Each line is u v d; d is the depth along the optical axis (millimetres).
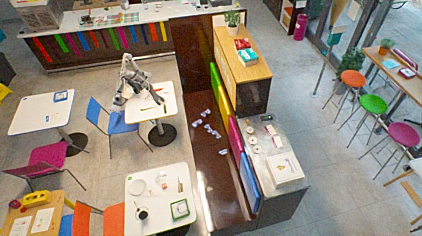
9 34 5292
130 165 3282
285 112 3967
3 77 4131
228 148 2994
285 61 4862
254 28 5664
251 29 5633
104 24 3923
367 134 3407
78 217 2141
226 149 2984
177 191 2304
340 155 3453
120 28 4106
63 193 2533
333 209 2951
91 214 2854
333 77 4569
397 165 3158
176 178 2391
